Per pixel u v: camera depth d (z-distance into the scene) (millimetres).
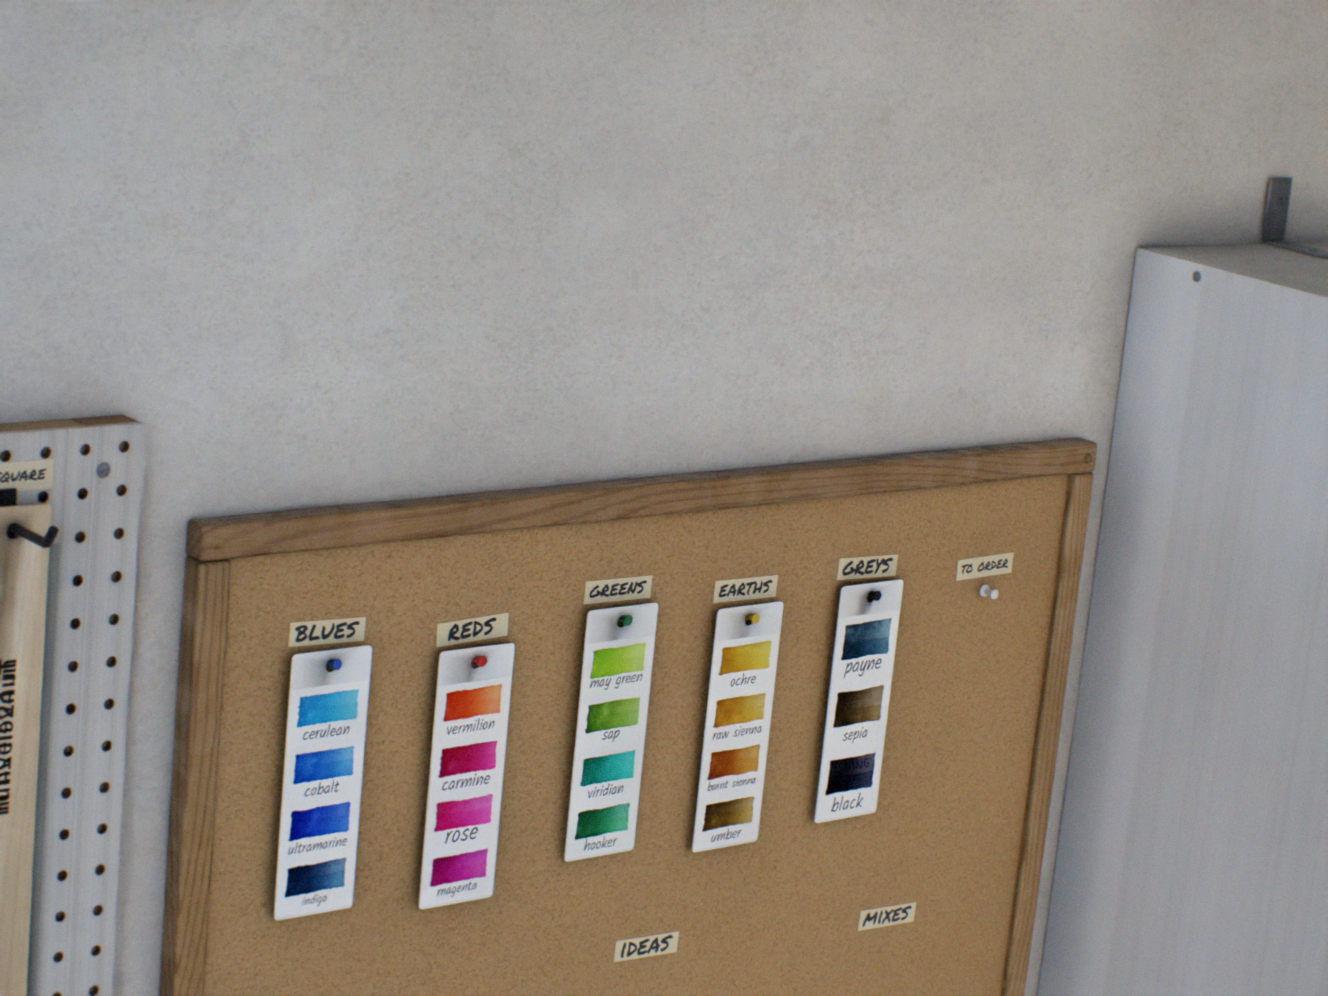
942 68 2297
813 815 2376
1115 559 2503
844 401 2315
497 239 2092
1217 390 2414
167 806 2039
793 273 2256
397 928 2159
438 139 2045
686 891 2315
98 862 1987
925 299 2340
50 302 1902
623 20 2112
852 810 2389
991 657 2453
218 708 2020
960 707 2445
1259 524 2394
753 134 2204
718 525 2250
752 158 2208
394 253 2045
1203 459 2430
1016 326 2405
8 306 1885
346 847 2107
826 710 2358
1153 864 2498
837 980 2434
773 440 2282
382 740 2114
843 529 2325
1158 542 2469
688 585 2246
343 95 1993
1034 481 2436
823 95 2234
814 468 2288
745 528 2266
